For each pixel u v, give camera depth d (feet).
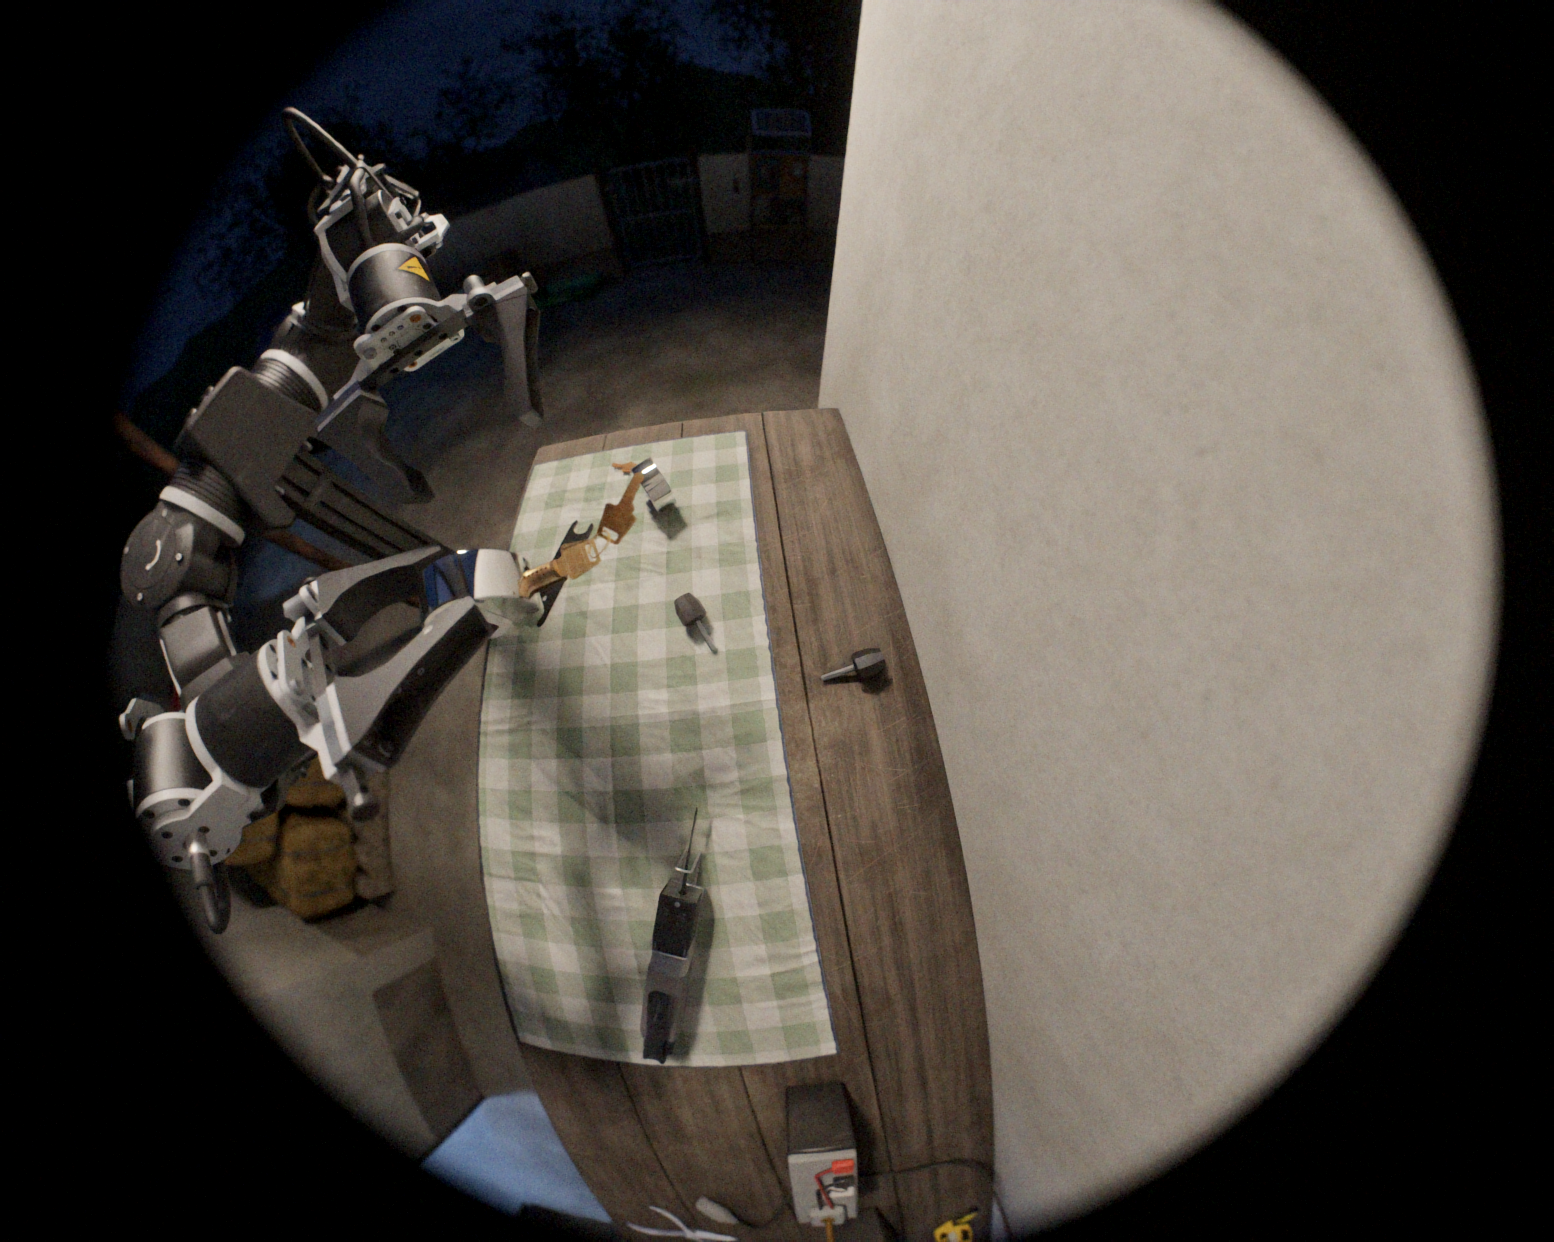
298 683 0.191
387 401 6.474
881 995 0.655
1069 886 0.441
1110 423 0.369
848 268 1.223
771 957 0.717
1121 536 0.386
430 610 0.391
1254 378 0.164
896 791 0.976
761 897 0.809
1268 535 0.185
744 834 0.897
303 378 0.438
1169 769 0.298
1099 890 0.368
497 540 4.401
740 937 0.744
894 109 0.529
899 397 1.045
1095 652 0.449
